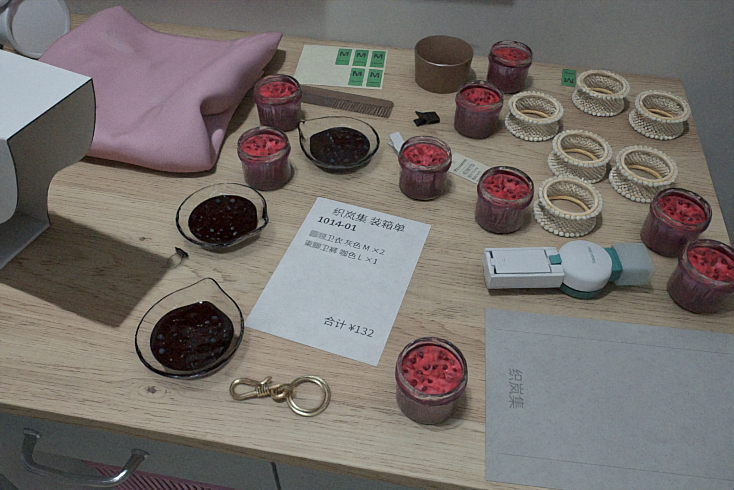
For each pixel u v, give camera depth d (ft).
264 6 3.344
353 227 2.445
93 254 2.326
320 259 2.329
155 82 3.020
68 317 2.130
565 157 2.589
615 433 1.877
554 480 1.776
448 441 1.853
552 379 1.999
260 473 2.143
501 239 2.417
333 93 3.043
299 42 3.390
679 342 2.104
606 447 1.846
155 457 2.207
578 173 2.625
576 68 3.266
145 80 3.014
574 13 3.082
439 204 2.544
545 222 2.449
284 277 2.267
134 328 2.105
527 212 2.522
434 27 3.266
